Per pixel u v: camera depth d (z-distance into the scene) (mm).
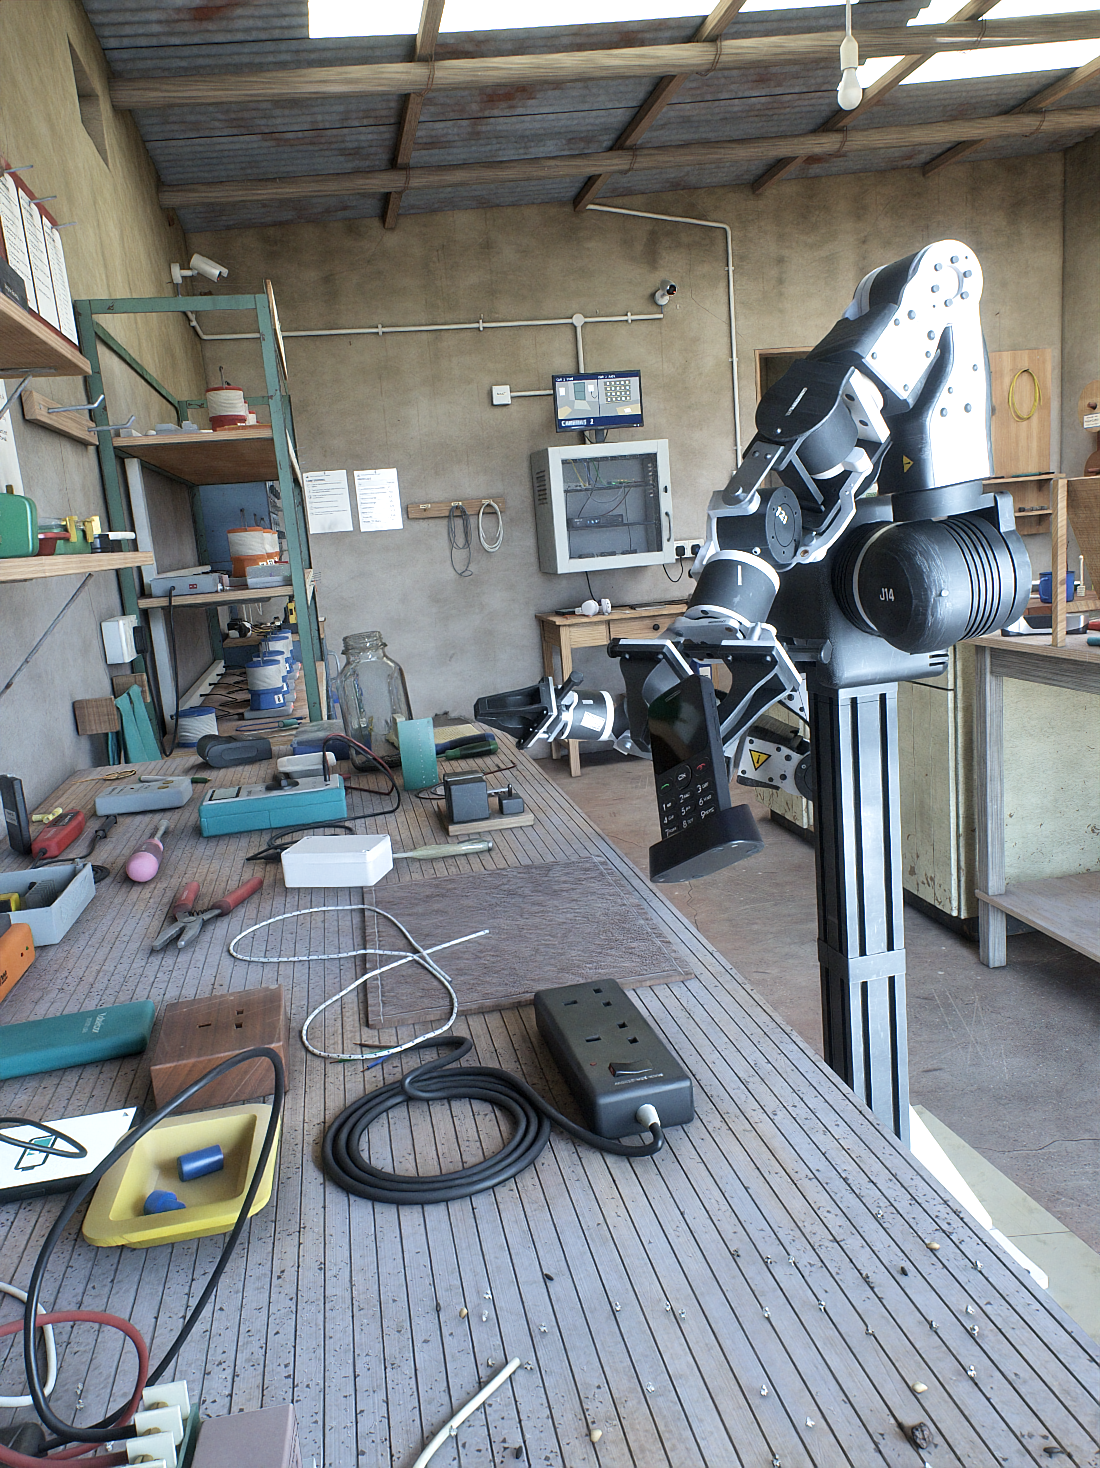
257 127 4078
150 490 3096
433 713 5817
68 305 2218
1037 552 6385
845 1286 493
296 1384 464
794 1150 599
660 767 740
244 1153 634
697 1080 679
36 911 1009
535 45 3672
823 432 795
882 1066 1096
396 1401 450
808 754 1167
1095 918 2673
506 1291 507
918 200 5903
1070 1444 406
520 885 1059
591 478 5408
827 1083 663
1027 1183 2016
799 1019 2711
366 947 933
